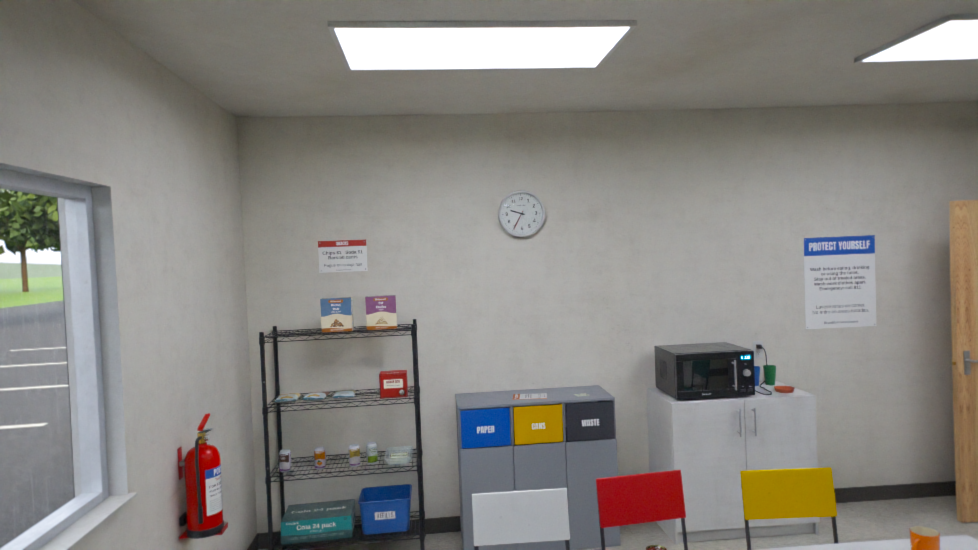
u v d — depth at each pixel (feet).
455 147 14.018
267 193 13.655
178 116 10.384
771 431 13.319
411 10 8.018
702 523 13.229
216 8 7.772
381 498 13.782
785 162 14.772
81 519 7.476
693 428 13.153
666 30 9.146
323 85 11.308
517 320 14.266
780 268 14.836
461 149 14.032
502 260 14.194
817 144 14.834
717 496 13.245
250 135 13.587
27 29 6.579
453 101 12.824
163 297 9.480
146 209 9.048
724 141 14.616
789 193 14.804
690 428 13.146
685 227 14.586
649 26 8.949
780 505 9.617
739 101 13.929
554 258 14.308
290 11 7.926
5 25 6.245
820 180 14.868
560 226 14.300
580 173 14.310
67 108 7.207
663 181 14.503
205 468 9.667
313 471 12.857
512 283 14.231
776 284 14.838
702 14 8.585
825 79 12.383
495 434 12.943
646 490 9.652
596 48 9.596
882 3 8.538
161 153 9.648
